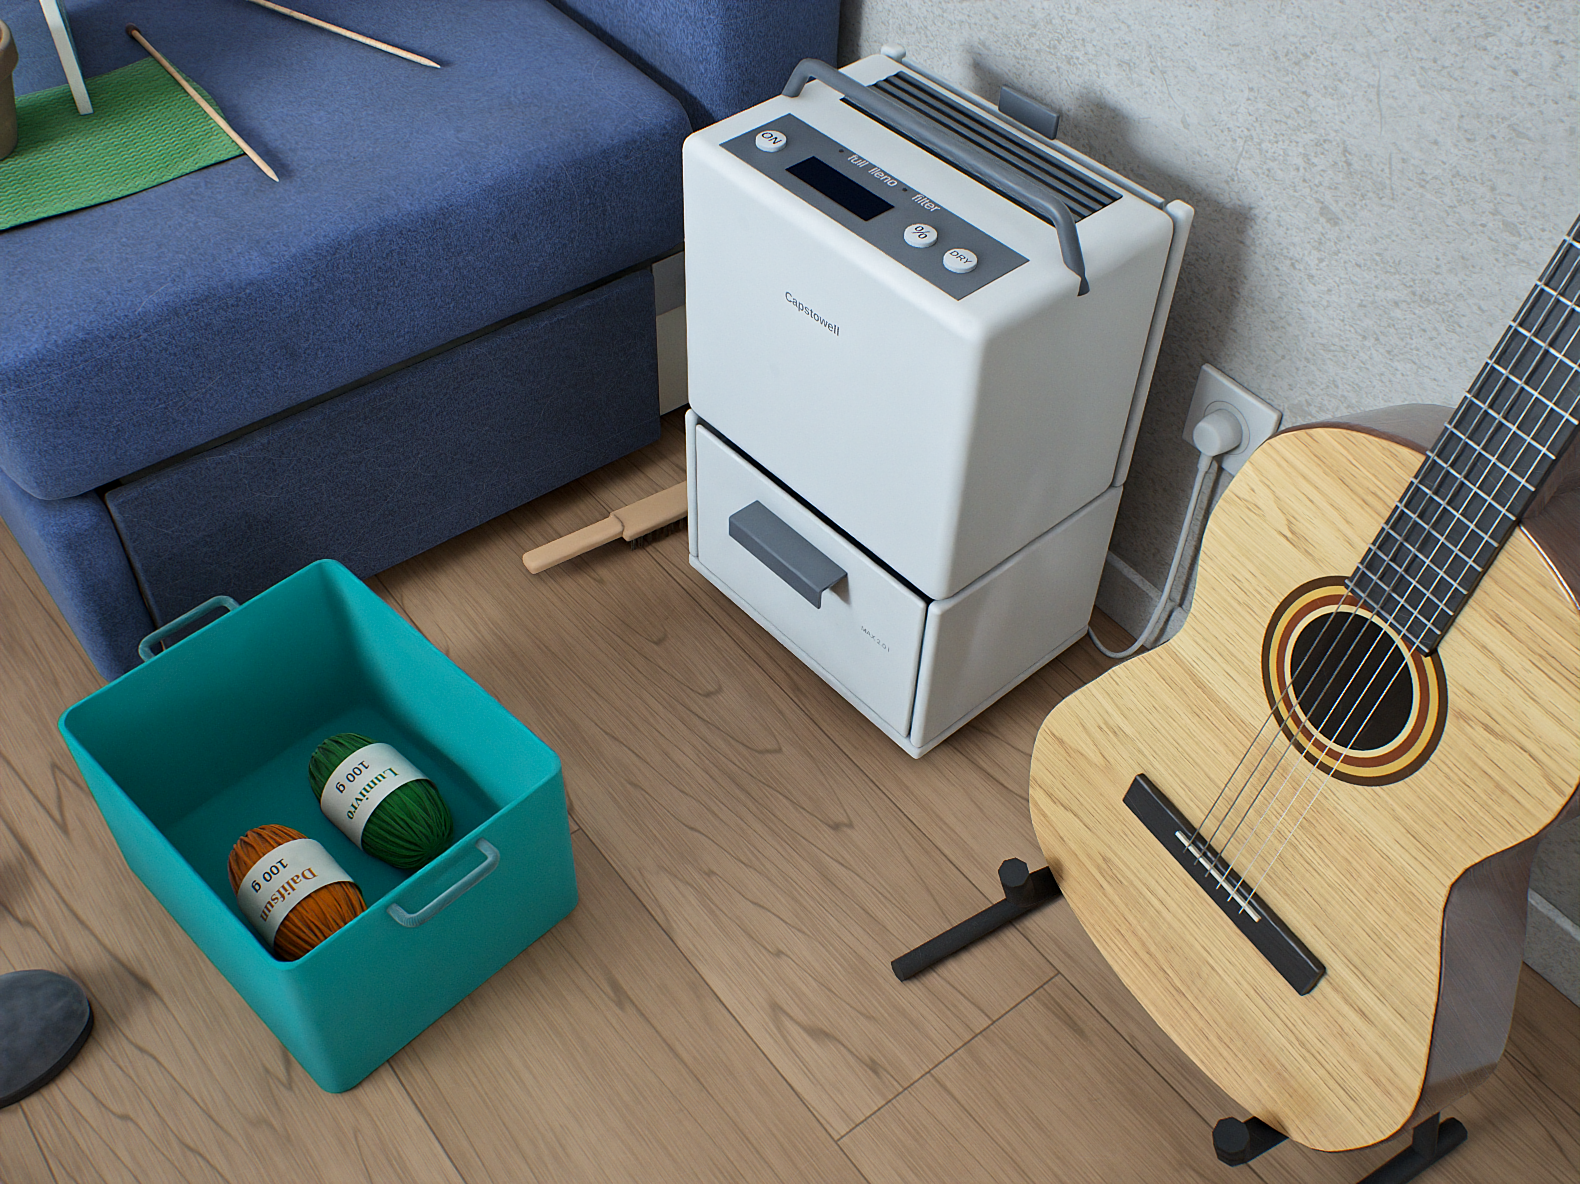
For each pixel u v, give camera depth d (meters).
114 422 1.255
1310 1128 1.037
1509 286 1.080
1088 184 1.198
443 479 1.525
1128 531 1.532
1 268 1.247
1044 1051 1.274
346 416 1.401
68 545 1.299
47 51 1.469
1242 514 0.986
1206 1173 1.209
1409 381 1.183
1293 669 0.976
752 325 1.282
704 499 1.495
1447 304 1.126
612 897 1.360
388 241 1.321
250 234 1.285
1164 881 1.104
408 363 1.452
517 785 1.310
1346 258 1.179
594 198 1.429
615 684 1.522
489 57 1.486
